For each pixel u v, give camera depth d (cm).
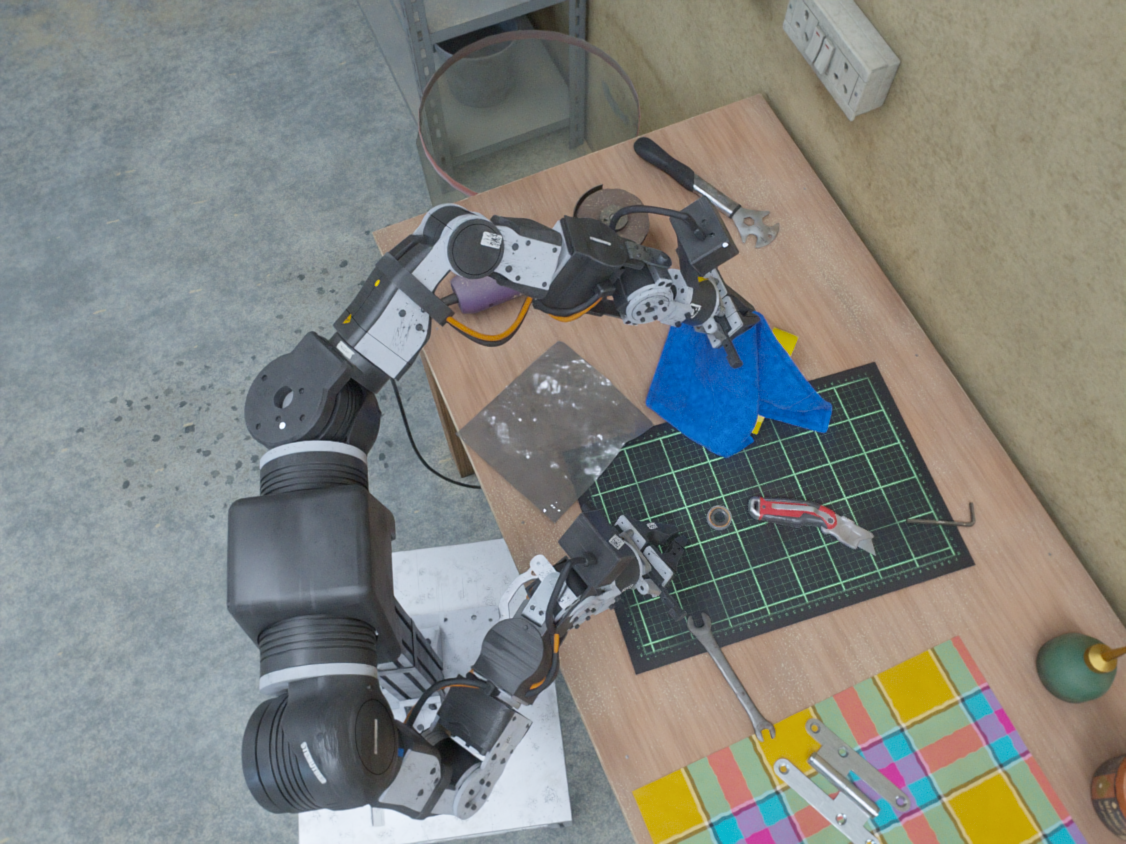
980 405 128.9
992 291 117.1
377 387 91.0
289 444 85.4
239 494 212.3
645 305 100.5
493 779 97.2
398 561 157.5
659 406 126.4
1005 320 116.9
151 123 255.9
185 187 247.1
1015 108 101.6
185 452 216.5
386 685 127.3
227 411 220.7
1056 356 110.6
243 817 184.9
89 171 249.4
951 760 109.5
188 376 224.5
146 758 189.4
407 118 256.3
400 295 88.2
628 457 125.2
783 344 123.7
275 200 245.3
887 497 122.8
